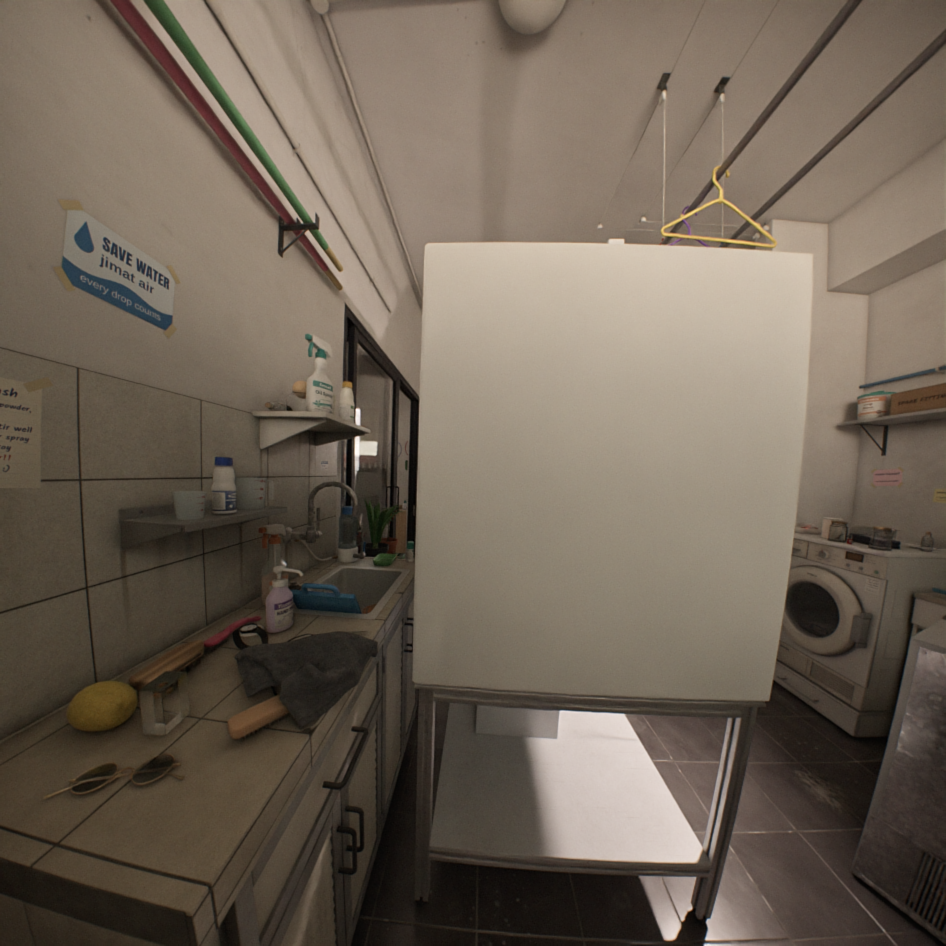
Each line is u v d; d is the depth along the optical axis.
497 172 1.685
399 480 4.685
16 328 0.417
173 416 0.673
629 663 0.715
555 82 1.237
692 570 0.691
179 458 0.693
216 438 0.794
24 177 0.402
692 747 1.379
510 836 0.830
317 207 1.207
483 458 0.707
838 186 1.551
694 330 0.657
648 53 1.105
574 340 0.677
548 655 0.727
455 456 0.712
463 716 1.282
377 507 1.761
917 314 1.569
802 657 1.675
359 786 0.728
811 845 0.939
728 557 0.683
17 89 0.377
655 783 0.988
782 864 0.892
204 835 0.324
